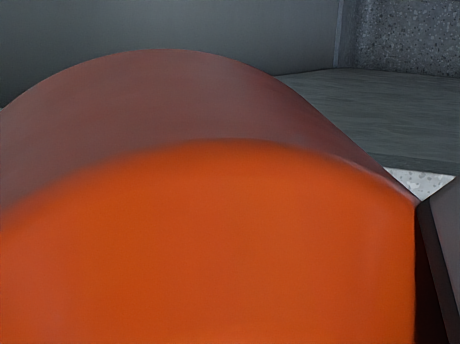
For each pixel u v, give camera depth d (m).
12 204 0.113
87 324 0.104
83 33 0.710
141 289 0.105
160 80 0.137
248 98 0.132
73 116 0.130
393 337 0.109
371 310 0.109
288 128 0.123
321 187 0.113
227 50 0.953
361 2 1.330
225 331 0.103
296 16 1.122
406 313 0.111
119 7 0.753
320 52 1.218
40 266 0.108
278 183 0.111
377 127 0.669
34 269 0.108
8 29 0.628
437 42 1.318
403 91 0.968
